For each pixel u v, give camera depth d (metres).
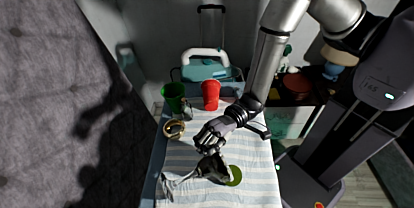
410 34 0.418
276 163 1.236
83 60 0.675
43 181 0.505
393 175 1.257
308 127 1.457
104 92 0.760
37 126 0.508
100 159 0.708
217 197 0.510
